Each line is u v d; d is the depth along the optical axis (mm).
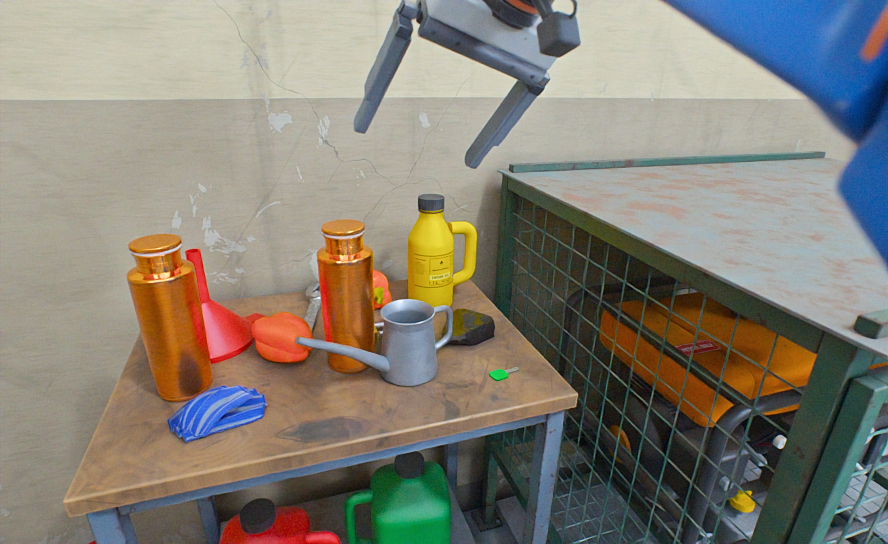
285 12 856
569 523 1343
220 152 904
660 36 1106
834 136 1398
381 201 1038
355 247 695
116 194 874
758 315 517
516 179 977
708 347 912
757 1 167
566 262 1253
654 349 938
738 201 849
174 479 559
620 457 990
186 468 572
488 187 1106
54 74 784
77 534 1092
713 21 183
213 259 970
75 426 1002
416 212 1073
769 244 641
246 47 856
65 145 823
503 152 1087
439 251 897
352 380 740
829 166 1189
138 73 819
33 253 866
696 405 848
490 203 1122
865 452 948
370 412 673
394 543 966
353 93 941
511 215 1082
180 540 1186
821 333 457
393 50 443
